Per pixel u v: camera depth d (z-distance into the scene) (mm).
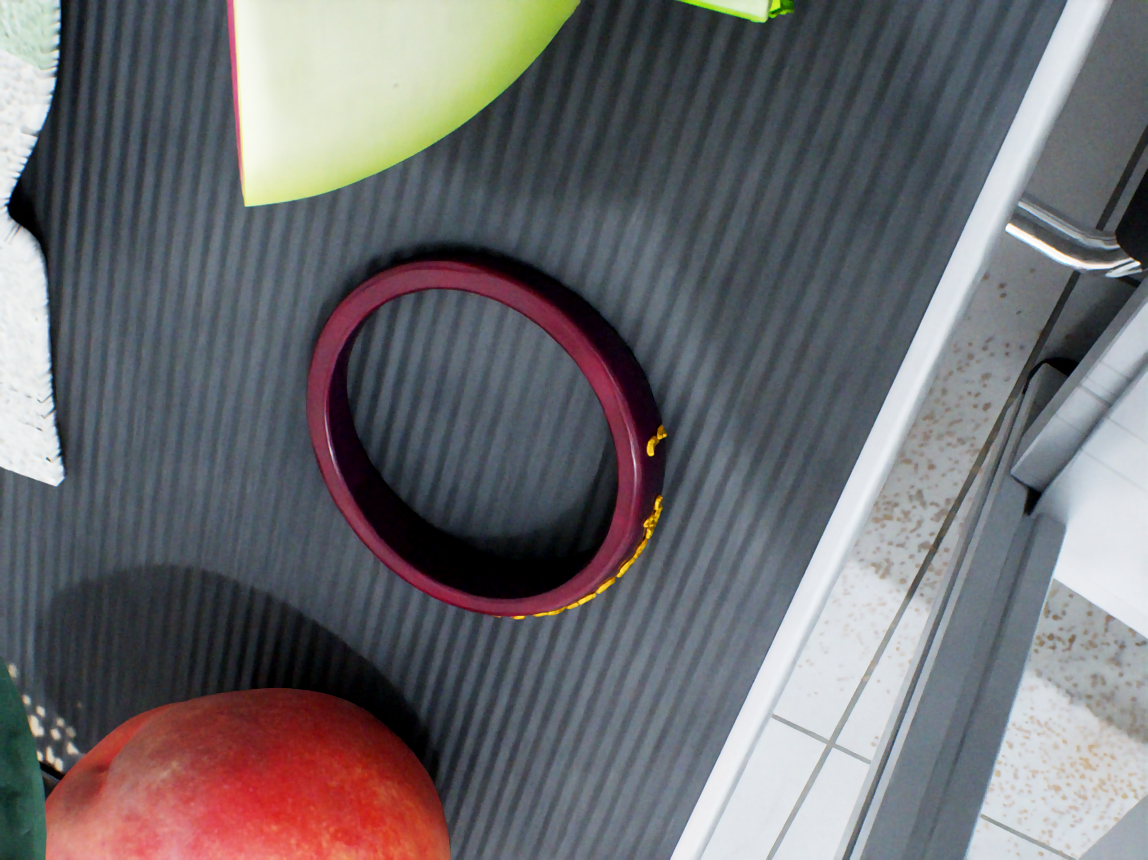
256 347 338
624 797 374
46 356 356
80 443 372
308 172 230
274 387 342
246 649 390
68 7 307
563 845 390
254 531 368
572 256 300
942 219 271
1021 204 695
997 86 256
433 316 318
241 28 203
